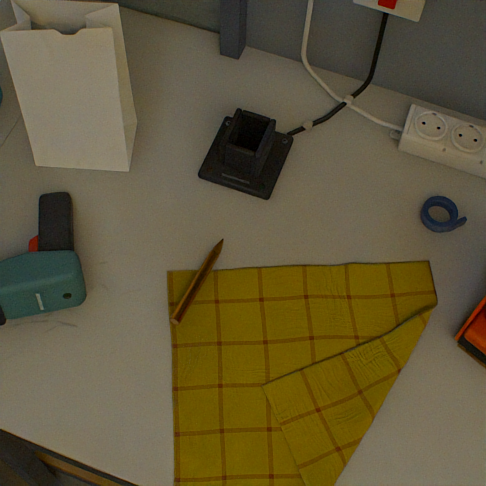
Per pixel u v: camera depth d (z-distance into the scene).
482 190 1.080
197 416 0.921
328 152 1.100
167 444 0.905
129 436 0.907
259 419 0.921
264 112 1.128
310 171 1.084
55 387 0.932
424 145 1.076
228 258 1.019
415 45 1.061
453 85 1.099
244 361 0.954
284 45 1.155
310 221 1.048
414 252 1.031
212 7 1.159
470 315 0.911
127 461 0.894
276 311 0.986
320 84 1.142
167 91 1.141
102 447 0.900
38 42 0.884
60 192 1.021
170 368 0.948
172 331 0.969
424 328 0.969
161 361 0.952
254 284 1.002
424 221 1.044
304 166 1.088
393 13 0.984
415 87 1.131
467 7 0.972
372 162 1.095
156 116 1.120
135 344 0.961
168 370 0.947
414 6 0.962
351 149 1.104
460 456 0.907
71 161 1.065
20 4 0.900
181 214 1.047
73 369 0.943
